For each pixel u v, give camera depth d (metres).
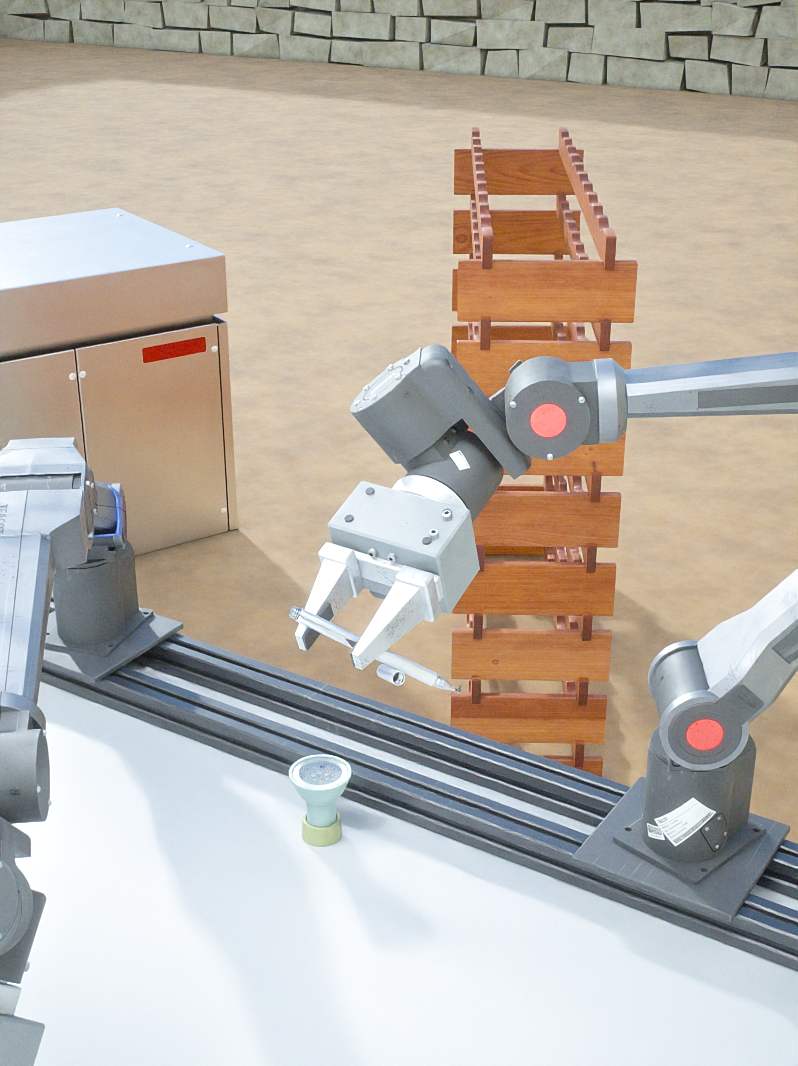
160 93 10.156
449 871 1.140
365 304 5.338
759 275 5.704
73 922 1.086
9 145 8.314
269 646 3.019
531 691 2.855
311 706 1.321
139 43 12.555
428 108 9.534
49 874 1.137
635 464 3.925
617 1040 0.977
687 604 3.187
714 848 1.087
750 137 8.530
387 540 0.919
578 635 2.446
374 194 7.089
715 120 9.085
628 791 1.175
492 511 2.354
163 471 3.370
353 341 4.928
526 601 2.422
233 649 3.008
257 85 10.511
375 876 1.135
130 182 7.358
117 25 12.590
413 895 1.114
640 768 2.613
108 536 1.347
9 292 3.002
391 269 5.793
